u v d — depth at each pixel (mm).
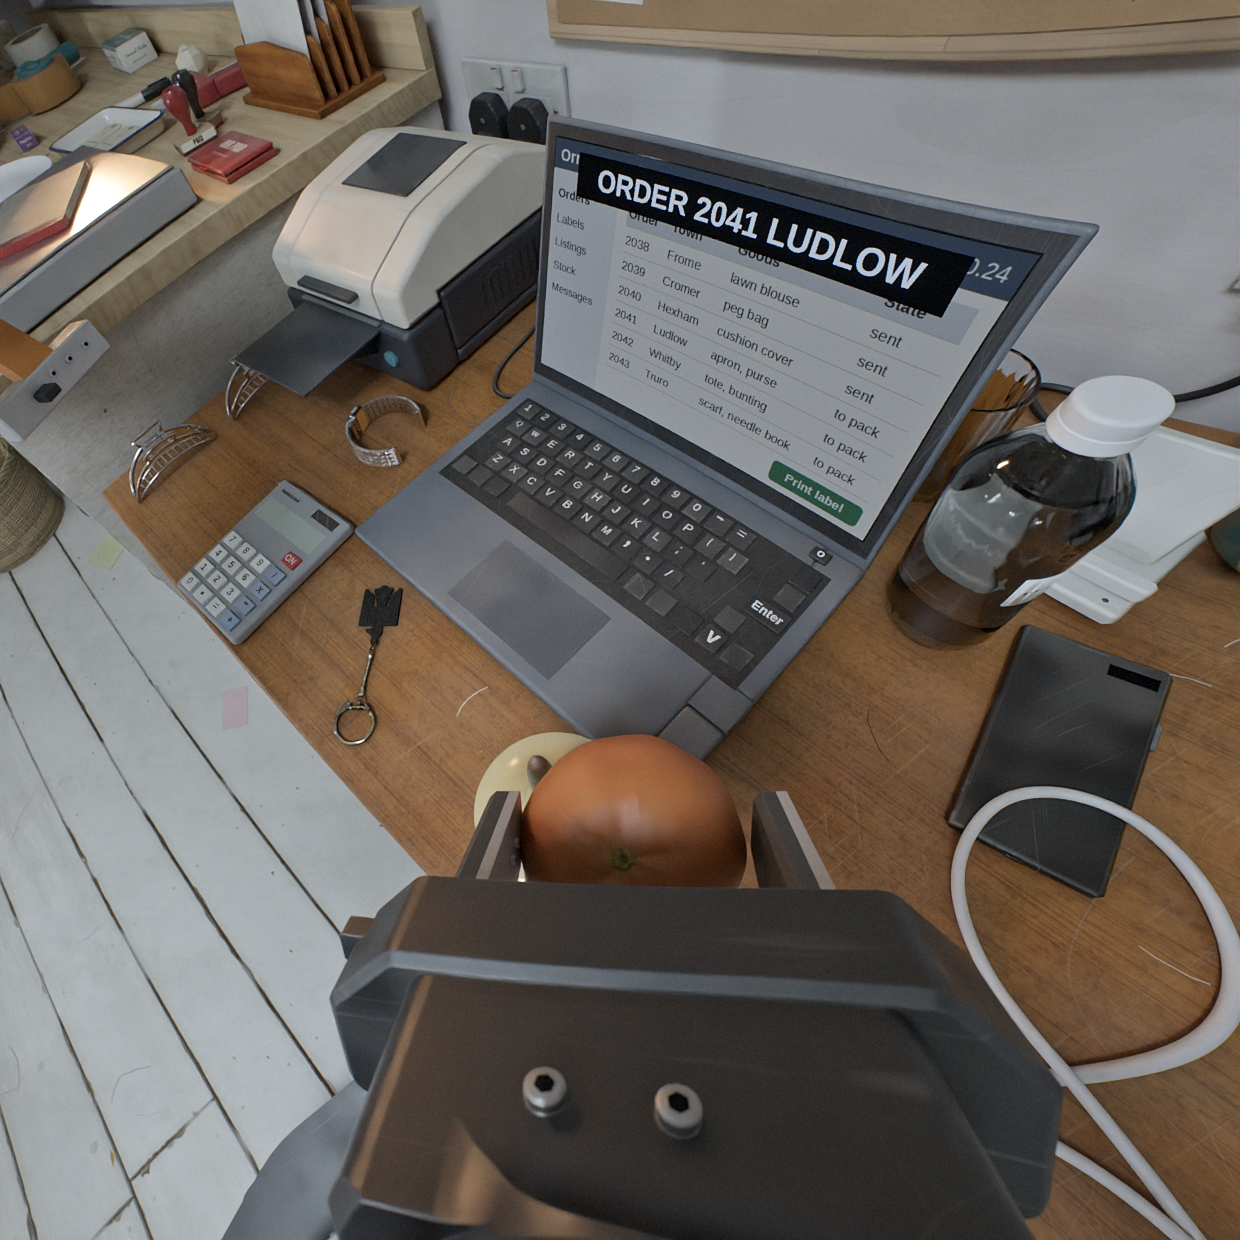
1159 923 296
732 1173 72
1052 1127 87
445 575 500
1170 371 419
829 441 383
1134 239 388
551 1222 66
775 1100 79
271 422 669
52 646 1636
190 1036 1075
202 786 1319
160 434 640
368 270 545
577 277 473
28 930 1257
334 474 606
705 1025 92
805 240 331
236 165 633
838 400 365
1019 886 316
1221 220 361
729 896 114
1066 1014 289
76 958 1201
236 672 1437
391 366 623
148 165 618
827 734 383
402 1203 74
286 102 707
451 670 477
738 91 491
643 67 532
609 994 101
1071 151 380
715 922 108
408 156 563
